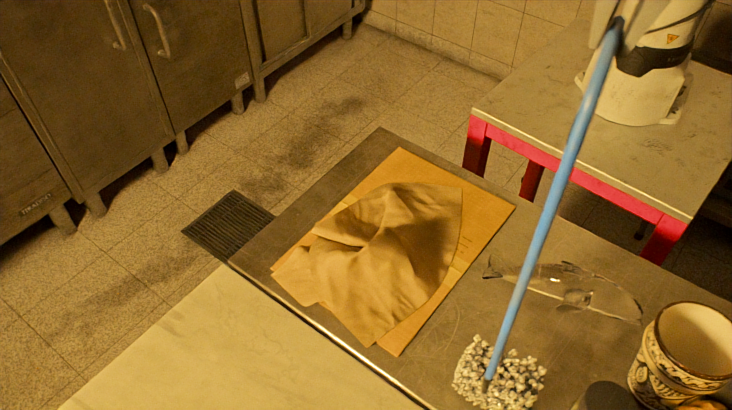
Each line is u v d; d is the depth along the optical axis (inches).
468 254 30.47
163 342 27.36
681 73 35.50
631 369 25.31
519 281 15.27
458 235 31.26
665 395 23.26
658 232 34.56
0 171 61.85
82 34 62.17
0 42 55.84
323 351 26.99
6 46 56.46
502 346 17.89
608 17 10.88
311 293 28.72
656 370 22.49
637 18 10.66
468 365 24.33
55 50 60.59
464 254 30.47
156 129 76.83
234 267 30.40
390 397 25.51
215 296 29.02
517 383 23.14
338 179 34.37
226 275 29.86
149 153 77.71
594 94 10.89
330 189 33.83
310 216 32.47
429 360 26.66
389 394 25.60
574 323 27.88
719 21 71.81
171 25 71.04
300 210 32.77
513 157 85.86
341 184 34.09
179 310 28.51
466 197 33.15
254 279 29.73
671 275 29.69
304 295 28.78
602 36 11.20
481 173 43.53
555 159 36.76
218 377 26.18
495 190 33.69
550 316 28.14
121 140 73.01
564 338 27.36
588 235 31.44
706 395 25.50
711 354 23.59
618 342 27.21
